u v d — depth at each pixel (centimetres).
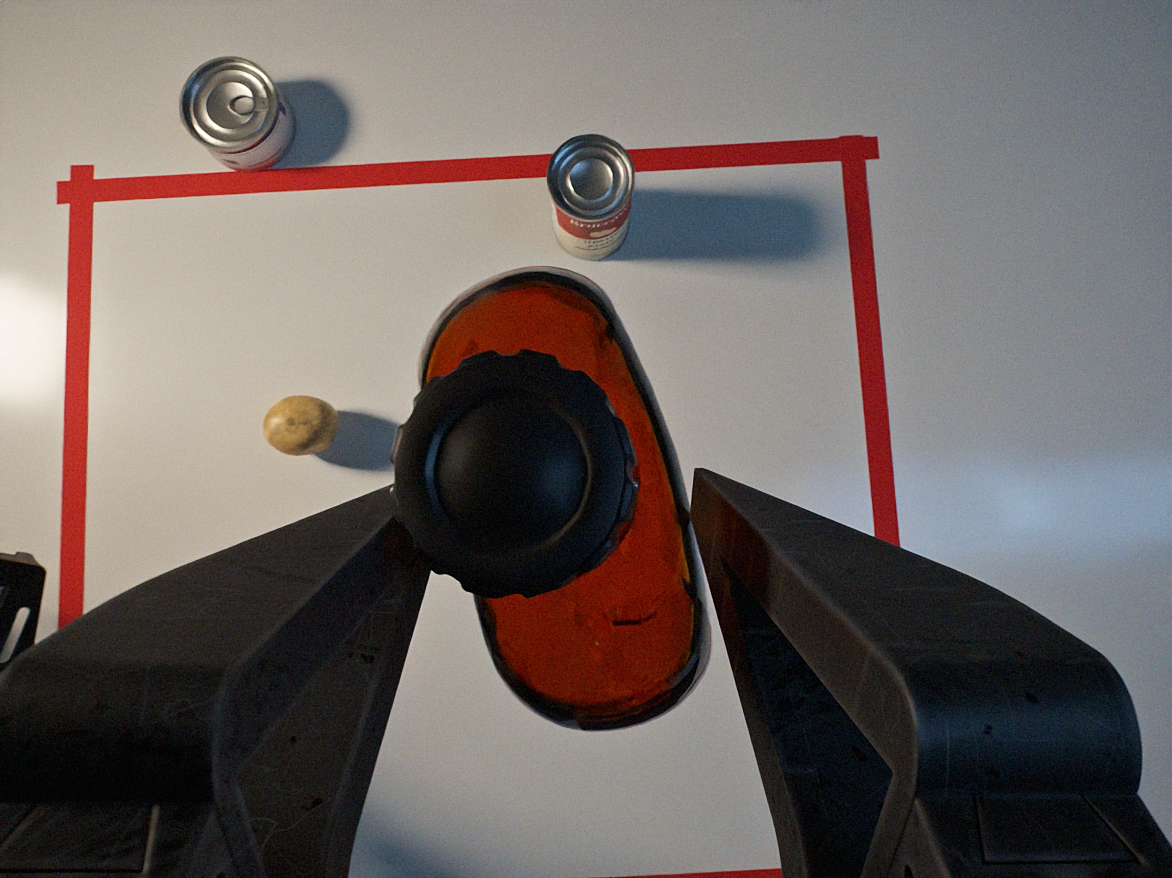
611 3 61.4
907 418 58.9
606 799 56.8
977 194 60.2
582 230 53.5
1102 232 60.0
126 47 61.1
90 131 60.6
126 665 7.2
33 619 46.8
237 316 59.5
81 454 58.7
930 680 7.2
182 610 8.3
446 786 56.9
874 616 8.4
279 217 60.1
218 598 8.6
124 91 60.8
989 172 60.4
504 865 56.5
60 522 58.3
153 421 58.9
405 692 57.4
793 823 10.2
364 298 59.6
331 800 10.1
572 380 10.7
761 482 58.6
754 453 58.7
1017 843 6.7
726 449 58.8
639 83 60.9
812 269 59.8
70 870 6.4
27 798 6.9
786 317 59.5
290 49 61.1
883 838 7.7
